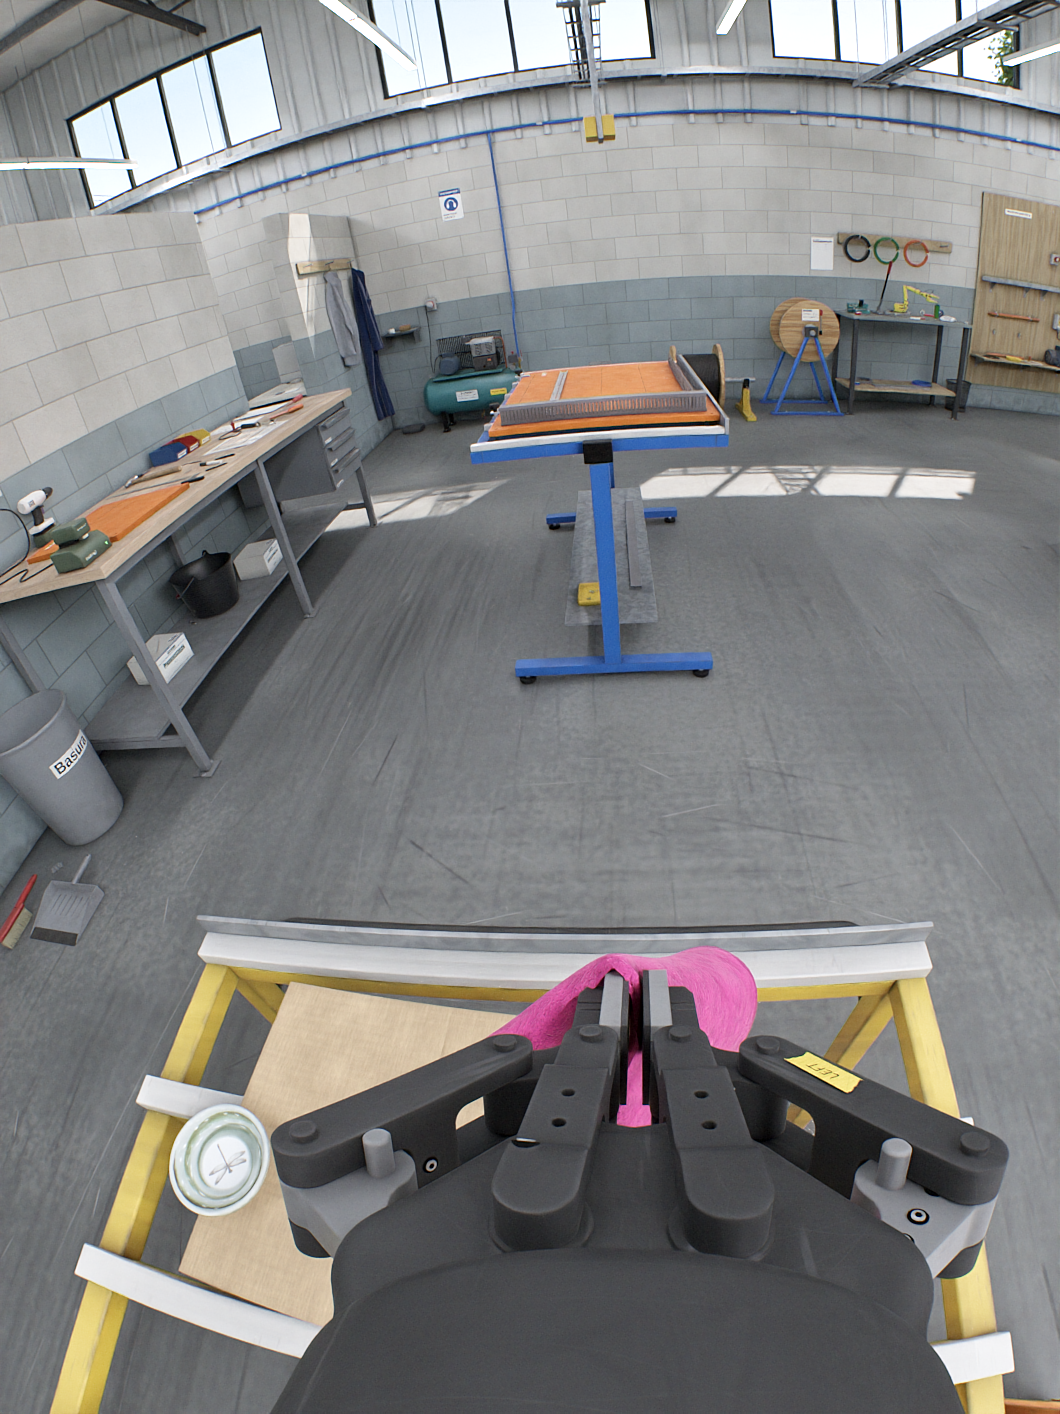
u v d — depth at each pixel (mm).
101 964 1670
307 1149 92
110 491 2492
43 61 3211
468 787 2055
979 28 1795
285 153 4252
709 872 1687
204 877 1896
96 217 2061
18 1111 1309
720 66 3375
